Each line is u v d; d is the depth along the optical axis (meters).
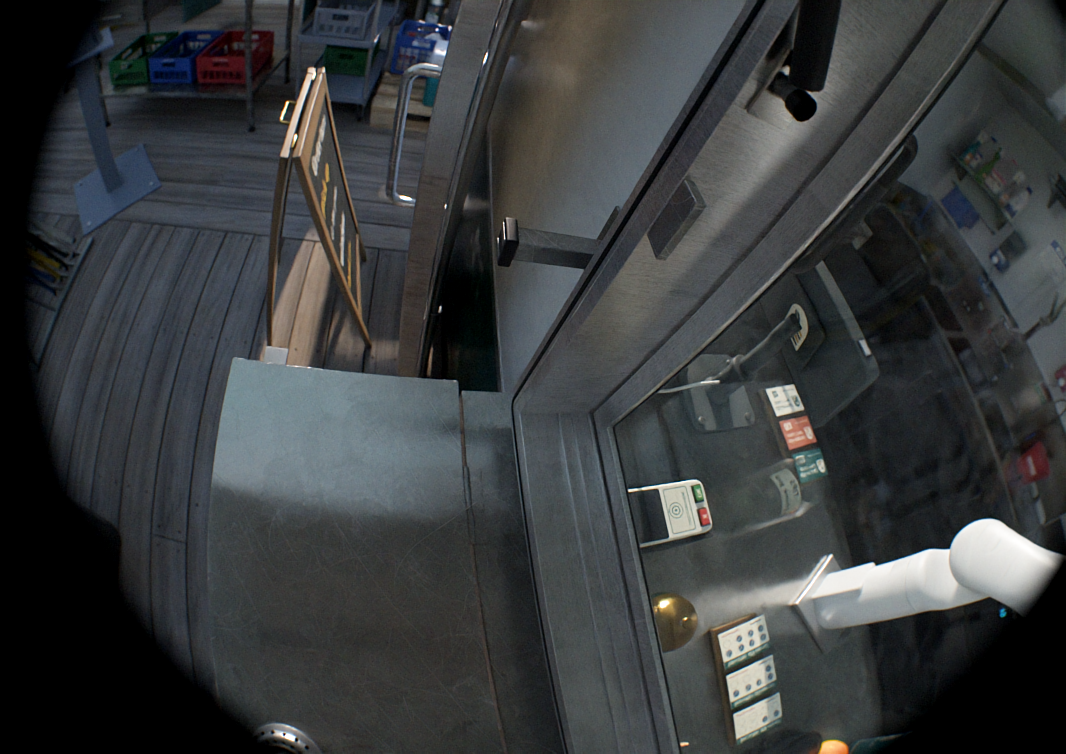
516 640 0.353
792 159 0.218
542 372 0.388
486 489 0.457
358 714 0.221
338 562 0.320
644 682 0.291
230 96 1.617
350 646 0.268
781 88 0.176
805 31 0.137
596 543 0.374
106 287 1.011
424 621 0.316
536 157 0.655
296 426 0.386
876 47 0.160
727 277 0.301
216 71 1.669
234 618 0.229
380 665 0.267
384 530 0.361
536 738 0.276
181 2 2.360
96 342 0.887
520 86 0.850
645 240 0.255
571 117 0.527
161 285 1.164
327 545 0.326
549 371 0.372
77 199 1.066
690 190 0.214
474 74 0.416
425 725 0.238
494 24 0.374
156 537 0.693
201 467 0.915
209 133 1.693
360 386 0.447
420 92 2.337
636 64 0.375
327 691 0.225
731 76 0.185
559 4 0.662
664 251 0.234
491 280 0.844
